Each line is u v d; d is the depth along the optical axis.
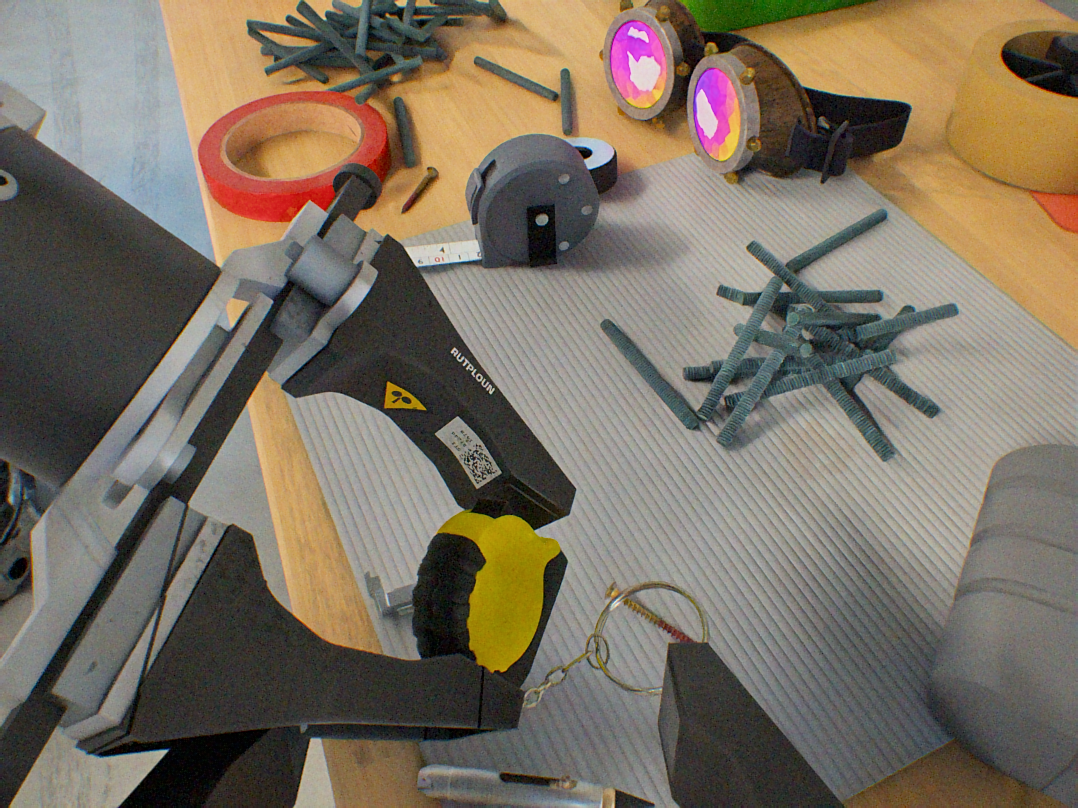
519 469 0.229
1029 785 0.269
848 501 0.351
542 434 0.376
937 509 0.348
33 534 0.164
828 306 0.406
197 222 1.954
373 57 0.601
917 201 0.486
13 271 0.151
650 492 0.355
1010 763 0.267
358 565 0.335
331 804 1.140
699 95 0.485
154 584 0.162
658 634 0.315
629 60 0.515
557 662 0.308
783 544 0.338
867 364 0.365
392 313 0.221
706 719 0.174
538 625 0.232
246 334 0.178
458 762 0.286
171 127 2.212
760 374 0.373
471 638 0.206
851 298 0.420
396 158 0.521
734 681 0.184
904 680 0.302
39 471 0.169
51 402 0.157
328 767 0.292
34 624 0.151
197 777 0.159
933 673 0.281
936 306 0.391
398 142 0.532
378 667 0.182
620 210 0.478
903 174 0.503
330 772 0.291
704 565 0.333
